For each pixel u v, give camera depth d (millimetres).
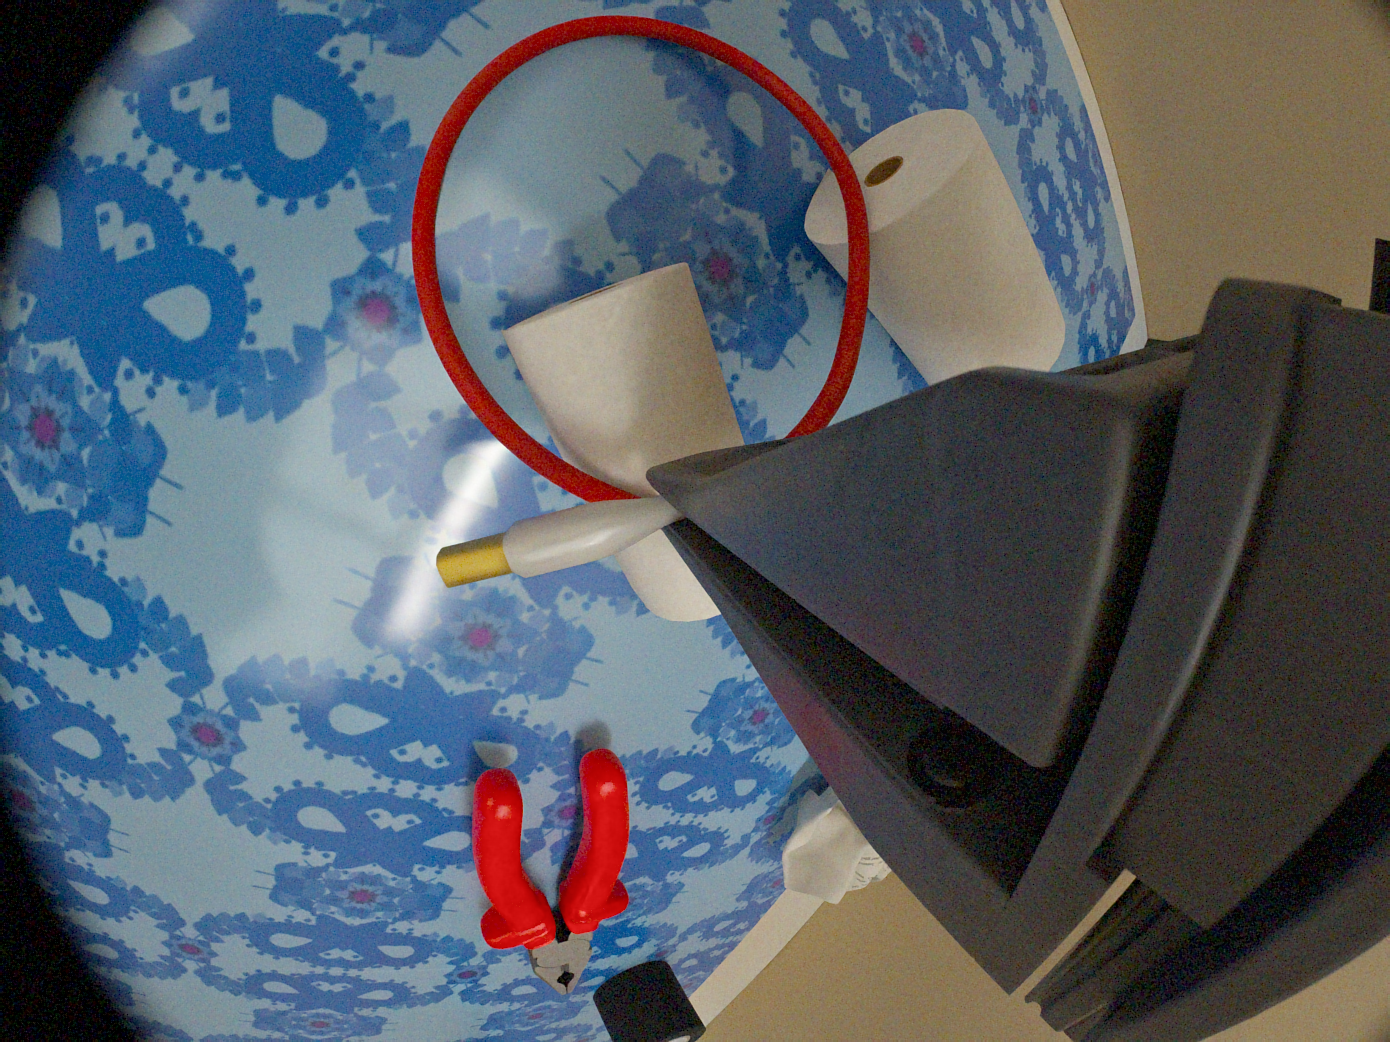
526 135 89
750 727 211
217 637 81
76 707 54
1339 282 184
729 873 252
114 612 61
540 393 92
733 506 51
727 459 78
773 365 153
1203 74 151
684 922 247
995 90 163
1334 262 177
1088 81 199
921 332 135
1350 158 124
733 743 208
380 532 102
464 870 147
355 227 77
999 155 177
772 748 227
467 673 127
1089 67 192
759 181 126
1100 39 172
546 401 92
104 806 60
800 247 142
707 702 189
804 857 258
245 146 54
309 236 71
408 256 86
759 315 143
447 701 126
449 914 148
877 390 183
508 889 134
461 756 134
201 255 58
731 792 222
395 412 96
